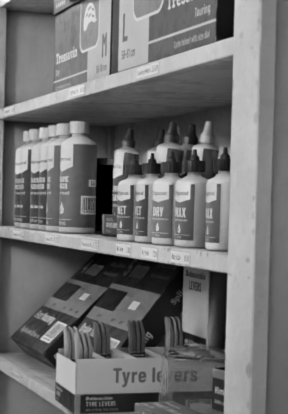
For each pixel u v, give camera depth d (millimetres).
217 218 1347
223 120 1936
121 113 2130
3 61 2385
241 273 1224
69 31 1954
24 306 2434
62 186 1958
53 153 2012
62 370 1816
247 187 1215
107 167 2215
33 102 2096
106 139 2495
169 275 1964
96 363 1746
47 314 2329
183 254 1389
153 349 1906
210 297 1970
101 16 1779
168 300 1938
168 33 1465
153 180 1555
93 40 1817
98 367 1747
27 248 2434
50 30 2446
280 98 1231
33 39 2433
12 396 2427
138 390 1767
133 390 1765
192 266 1364
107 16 1749
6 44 2412
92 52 1821
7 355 2373
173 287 1941
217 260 1295
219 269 1289
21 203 2210
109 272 2264
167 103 1895
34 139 2209
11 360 2300
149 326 1926
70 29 1948
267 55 1200
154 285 1987
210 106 1930
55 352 2152
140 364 1768
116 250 1628
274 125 1229
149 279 2028
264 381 1203
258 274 1199
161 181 1500
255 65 1203
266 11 1198
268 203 1202
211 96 1754
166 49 1470
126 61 1613
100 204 2224
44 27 2441
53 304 2358
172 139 1660
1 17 2382
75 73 1912
